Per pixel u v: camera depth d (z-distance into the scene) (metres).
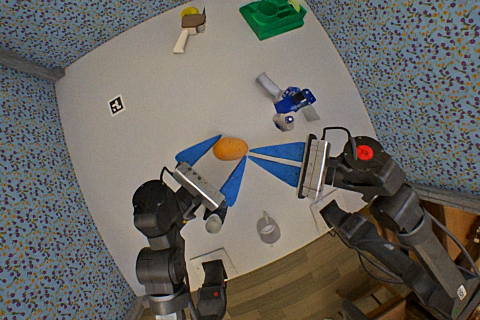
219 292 0.362
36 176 0.365
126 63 0.568
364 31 0.429
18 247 0.231
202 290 0.373
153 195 0.211
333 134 0.552
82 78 0.561
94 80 0.560
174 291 0.163
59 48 0.465
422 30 0.264
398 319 0.703
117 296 0.410
